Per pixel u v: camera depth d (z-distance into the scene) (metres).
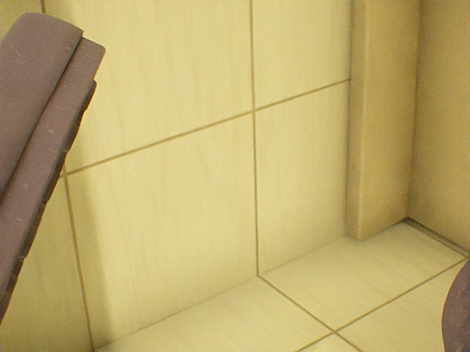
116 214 0.559
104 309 0.584
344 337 0.595
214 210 0.612
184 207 0.593
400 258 0.680
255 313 0.624
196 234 0.610
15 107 0.078
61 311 0.562
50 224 0.530
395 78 0.644
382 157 0.670
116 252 0.571
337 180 0.682
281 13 0.579
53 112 0.081
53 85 0.084
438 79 0.643
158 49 0.529
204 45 0.550
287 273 0.667
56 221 0.532
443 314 0.116
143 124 0.545
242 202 0.626
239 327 0.610
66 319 0.567
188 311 0.628
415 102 0.672
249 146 0.609
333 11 0.608
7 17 0.459
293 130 0.630
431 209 0.696
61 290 0.555
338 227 0.705
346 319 0.613
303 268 0.673
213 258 0.630
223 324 0.613
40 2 0.467
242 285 0.655
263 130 0.611
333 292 0.643
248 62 0.578
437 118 0.657
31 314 0.547
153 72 0.534
